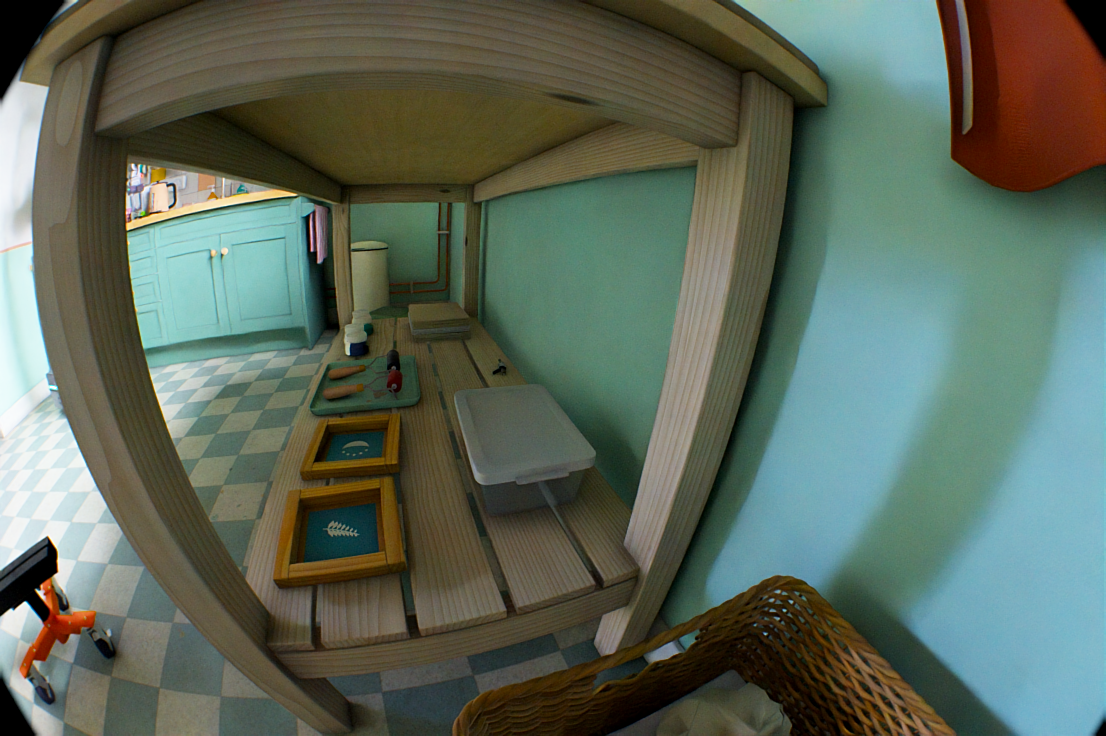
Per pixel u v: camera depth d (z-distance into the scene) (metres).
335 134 0.429
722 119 0.220
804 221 0.274
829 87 0.205
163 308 1.267
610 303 0.604
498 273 1.248
